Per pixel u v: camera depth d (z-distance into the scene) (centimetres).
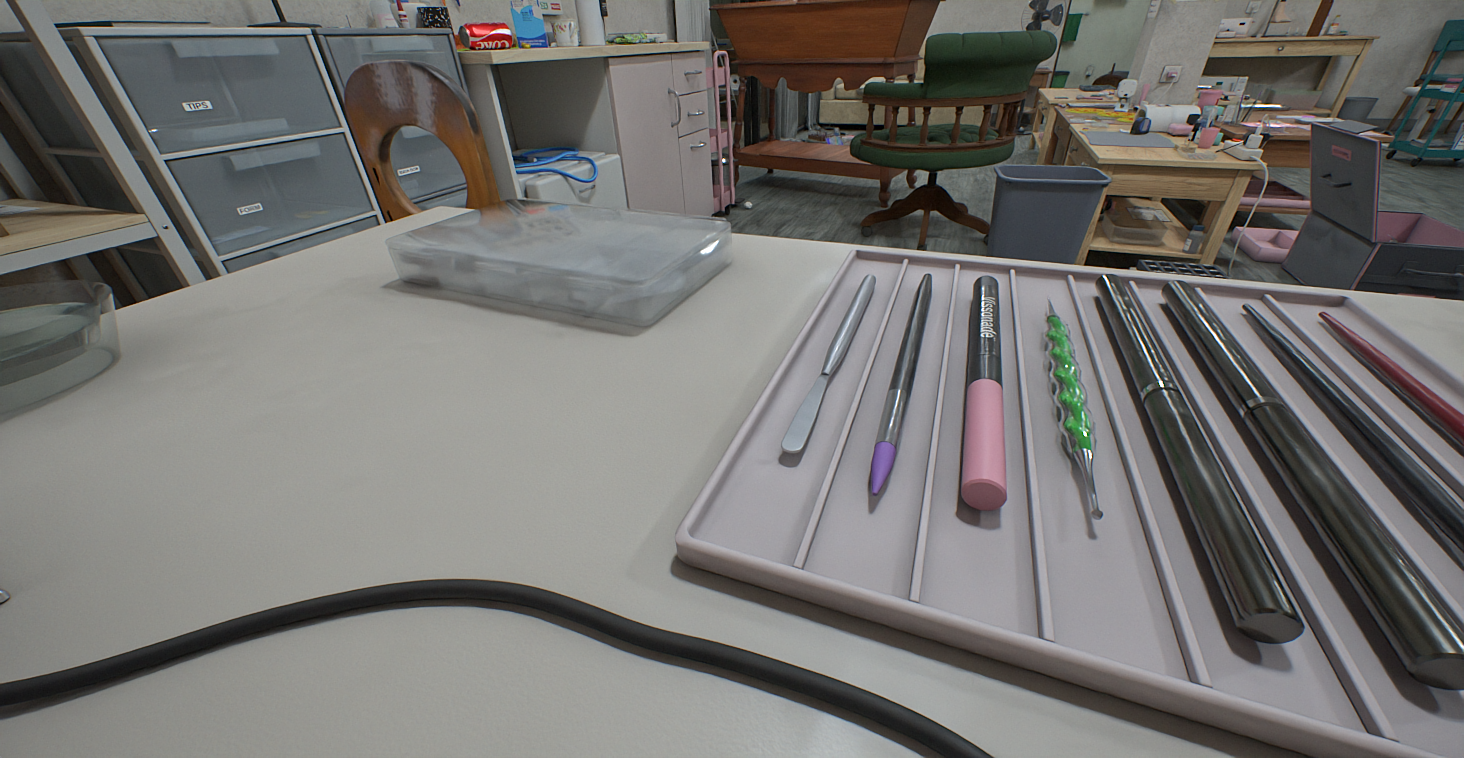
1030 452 14.2
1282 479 13.1
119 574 12.3
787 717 9.4
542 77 191.3
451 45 134.8
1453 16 435.7
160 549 12.9
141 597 11.8
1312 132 194.2
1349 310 21.0
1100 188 172.8
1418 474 12.7
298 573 12.2
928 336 20.4
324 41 108.6
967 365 18.6
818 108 570.1
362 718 9.5
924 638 10.5
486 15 187.6
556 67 187.6
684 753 9.0
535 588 11.3
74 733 9.5
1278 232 241.7
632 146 200.9
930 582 11.3
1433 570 11.2
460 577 12.0
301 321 23.6
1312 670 9.6
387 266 29.3
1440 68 452.0
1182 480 12.7
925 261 26.4
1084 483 13.6
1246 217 277.5
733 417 16.8
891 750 8.9
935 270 26.0
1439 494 12.1
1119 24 742.0
